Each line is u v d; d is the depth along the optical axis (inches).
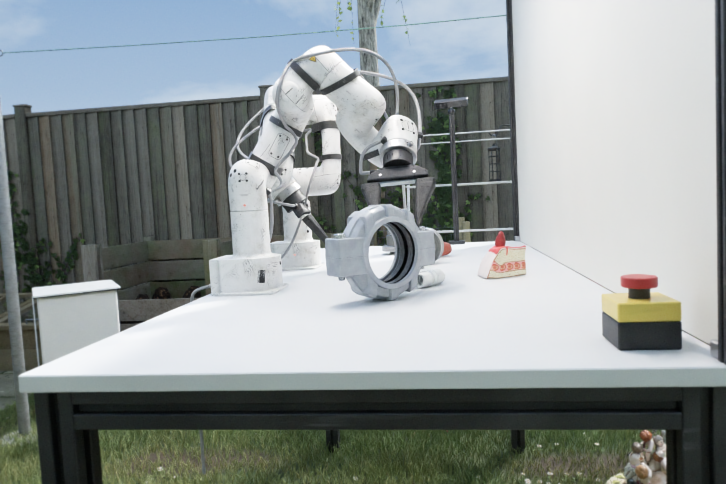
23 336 149.67
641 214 34.20
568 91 51.50
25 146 176.51
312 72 47.29
